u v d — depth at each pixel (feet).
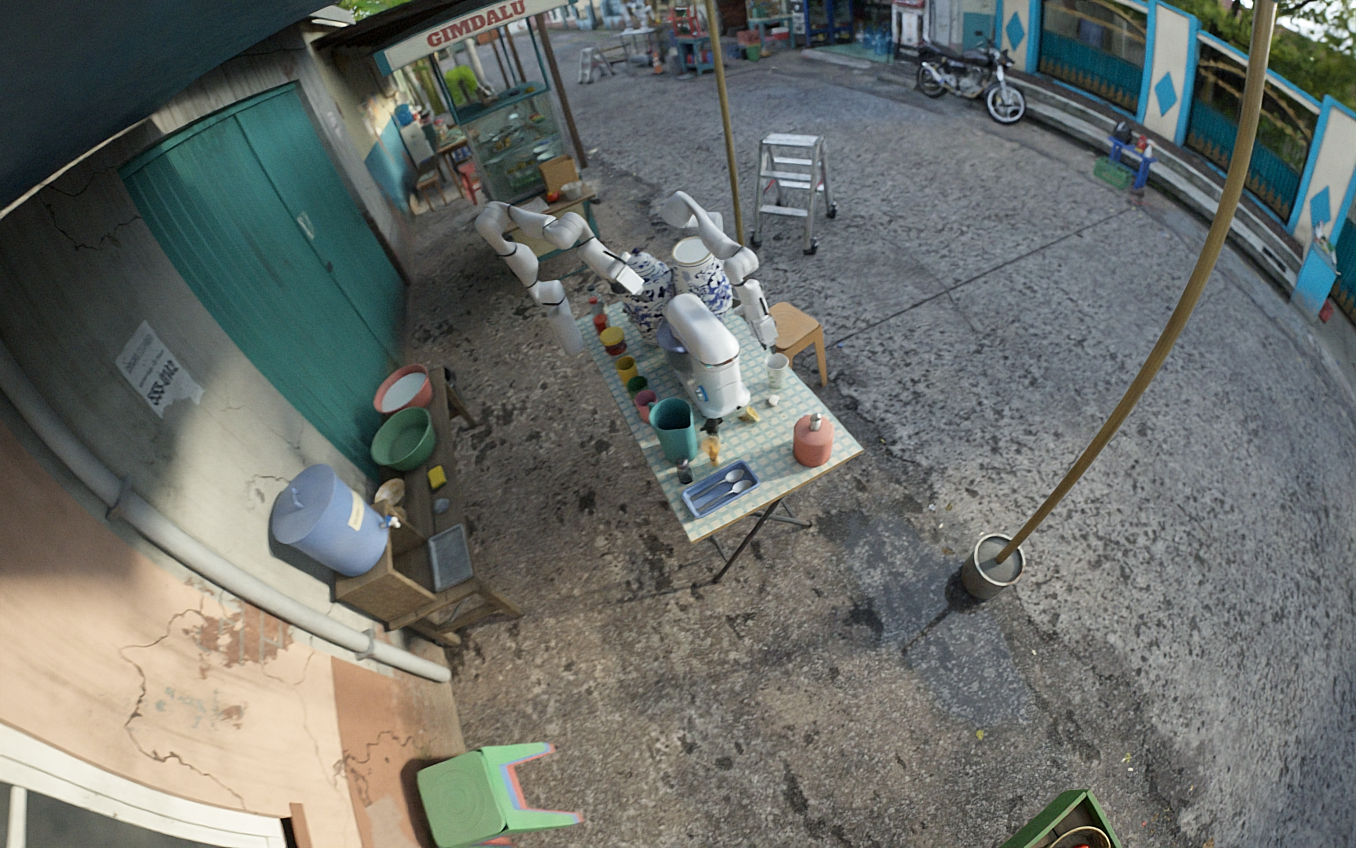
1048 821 2.411
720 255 4.453
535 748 4.970
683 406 4.683
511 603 6.407
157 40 0.722
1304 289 6.009
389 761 3.987
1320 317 6.089
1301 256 6.446
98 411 2.006
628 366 5.728
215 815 1.709
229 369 4.141
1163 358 2.337
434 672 5.590
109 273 2.215
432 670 5.555
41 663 0.747
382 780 3.696
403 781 3.987
